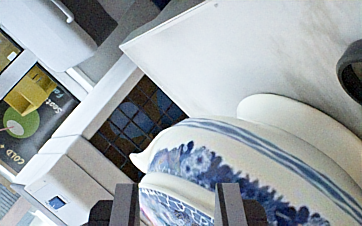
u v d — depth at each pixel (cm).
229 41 48.6
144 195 48.2
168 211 45.7
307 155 43.2
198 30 50.4
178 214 44.5
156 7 191.2
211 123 46.3
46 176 135.4
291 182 41.2
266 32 44.1
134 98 173.6
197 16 48.6
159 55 59.7
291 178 41.3
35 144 298.6
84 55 139.4
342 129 47.6
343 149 47.7
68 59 148.6
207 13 47.2
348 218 41.4
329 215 40.9
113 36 183.7
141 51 61.7
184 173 44.9
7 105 297.0
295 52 43.8
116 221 15.1
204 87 59.0
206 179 43.3
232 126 45.1
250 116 51.6
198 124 46.9
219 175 42.7
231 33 47.4
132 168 171.9
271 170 41.6
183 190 44.1
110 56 182.8
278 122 49.1
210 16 47.3
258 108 51.6
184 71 59.0
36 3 131.5
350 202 42.0
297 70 45.6
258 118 50.5
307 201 40.8
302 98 48.6
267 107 50.8
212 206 42.3
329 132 47.8
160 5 191.1
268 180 41.3
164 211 46.3
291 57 44.7
